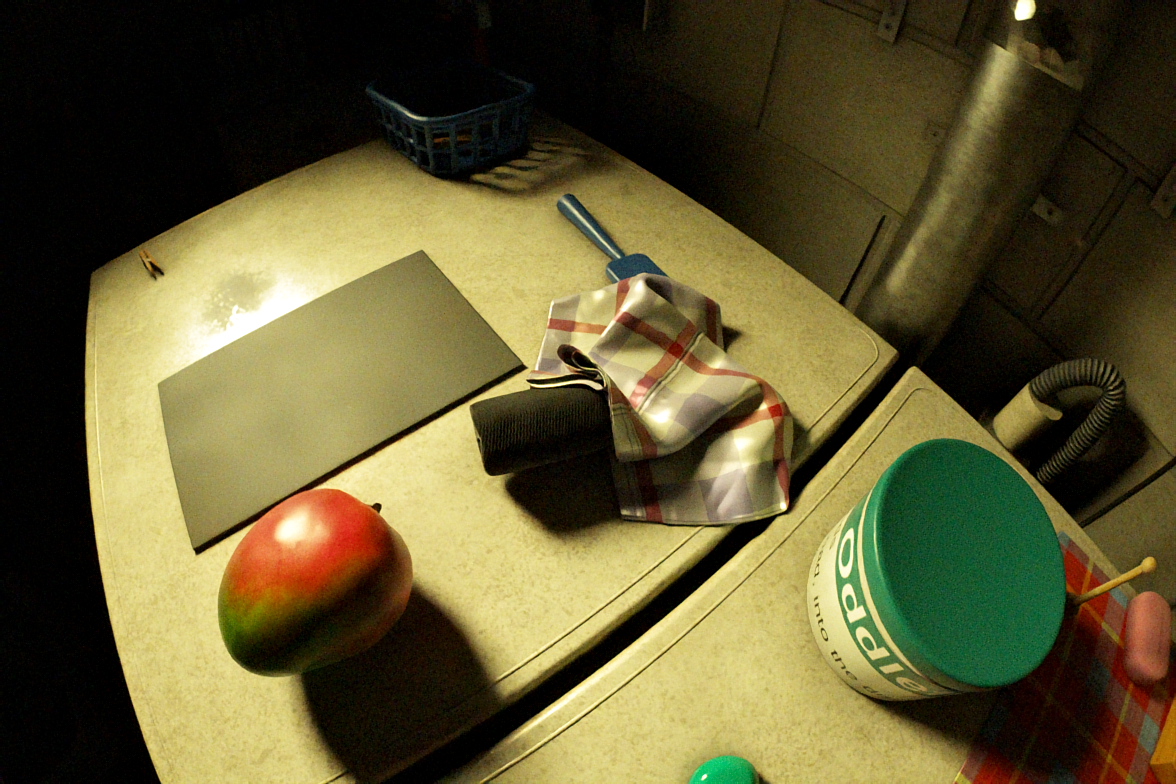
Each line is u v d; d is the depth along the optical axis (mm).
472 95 858
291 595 214
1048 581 200
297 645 210
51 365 1592
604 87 700
